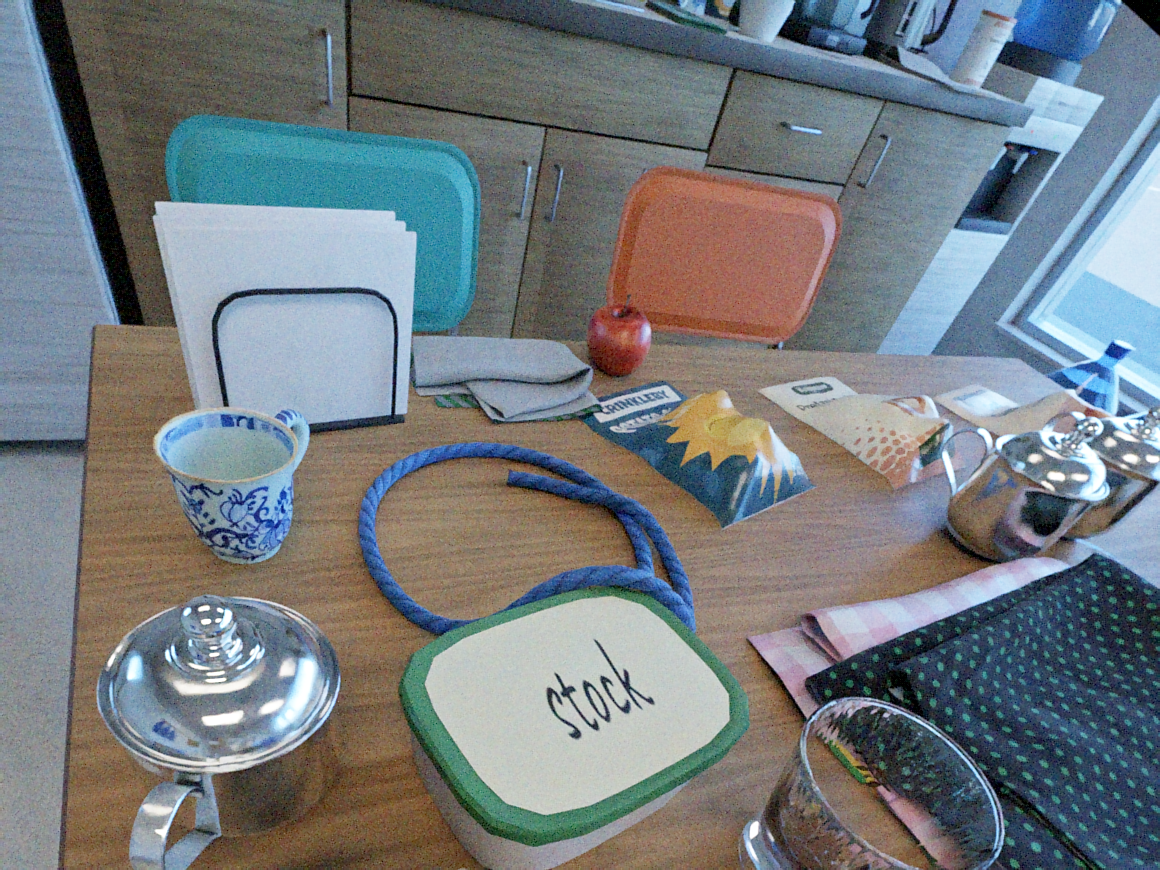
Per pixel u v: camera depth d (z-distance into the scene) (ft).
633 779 0.894
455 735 0.888
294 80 3.995
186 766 0.734
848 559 1.707
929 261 6.446
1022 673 1.386
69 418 4.901
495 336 5.669
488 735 0.897
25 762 3.508
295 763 0.811
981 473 1.730
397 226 1.436
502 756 0.880
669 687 1.014
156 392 1.624
